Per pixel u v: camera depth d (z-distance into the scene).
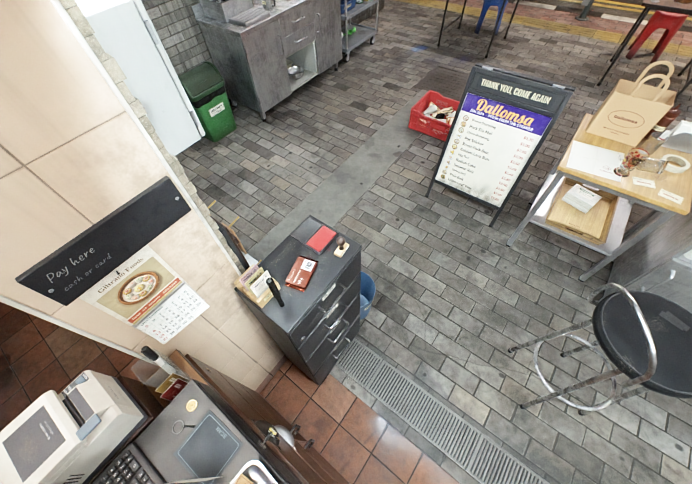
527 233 2.235
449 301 1.971
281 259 1.054
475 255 2.157
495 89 1.819
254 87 2.898
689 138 1.519
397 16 4.662
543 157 2.688
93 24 0.519
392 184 2.609
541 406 1.607
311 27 3.080
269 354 1.552
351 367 1.772
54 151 0.466
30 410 0.599
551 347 1.770
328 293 1.026
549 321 1.860
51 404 0.604
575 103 3.117
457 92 3.360
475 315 1.907
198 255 0.815
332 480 1.063
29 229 0.488
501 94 1.813
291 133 3.114
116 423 0.623
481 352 1.778
